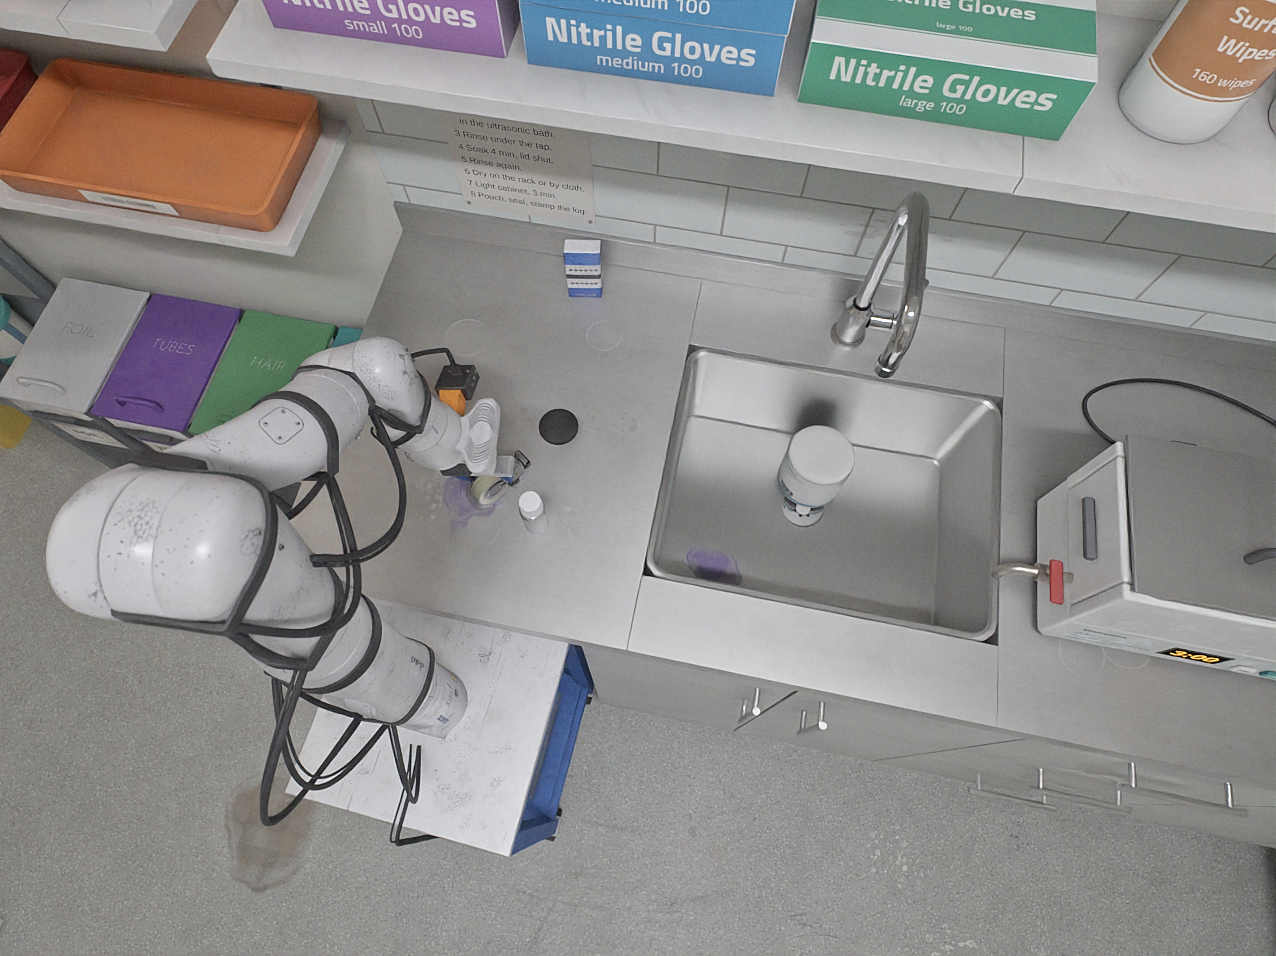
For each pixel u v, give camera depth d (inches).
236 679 73.86
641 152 40.30
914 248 32.65
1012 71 24.64
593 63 27.68
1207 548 32.54
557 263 49.00
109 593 16.46
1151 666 38.90
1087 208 37.72
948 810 68.80
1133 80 26.37
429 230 49.53
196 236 39.81
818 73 26.20
